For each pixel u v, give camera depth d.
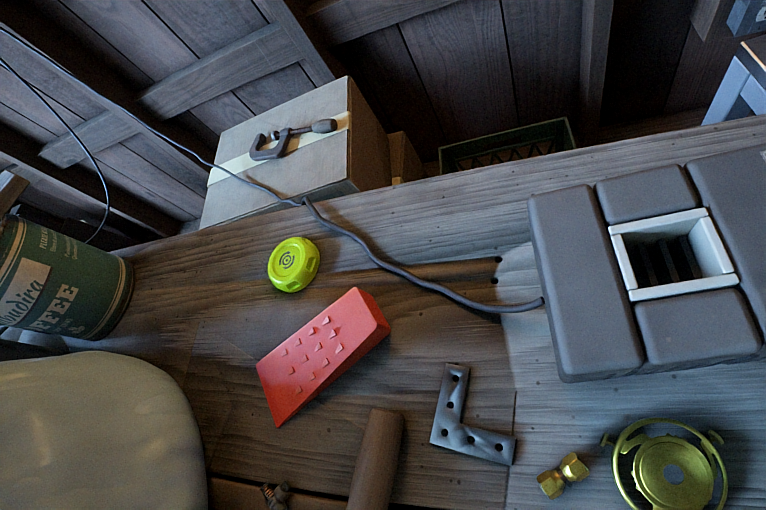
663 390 0.215
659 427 0.208
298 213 0.406
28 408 0.235
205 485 0.288
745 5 0.579
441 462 0.250
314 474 0.281
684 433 0.202
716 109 0.356
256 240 0.417
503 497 0.226
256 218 0.432
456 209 0.329
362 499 0.229
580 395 0.233
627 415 0.217
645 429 0.211
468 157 0.966
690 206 0.188
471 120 1.058
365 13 0.719
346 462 0.275
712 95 0.908
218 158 0.786
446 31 0.798
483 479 0.235
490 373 0.262
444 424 0.256
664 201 0.193
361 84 0.947
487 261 0.298
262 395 0.330
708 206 0.184
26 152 1.130
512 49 0.831
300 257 0.358
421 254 0.324
